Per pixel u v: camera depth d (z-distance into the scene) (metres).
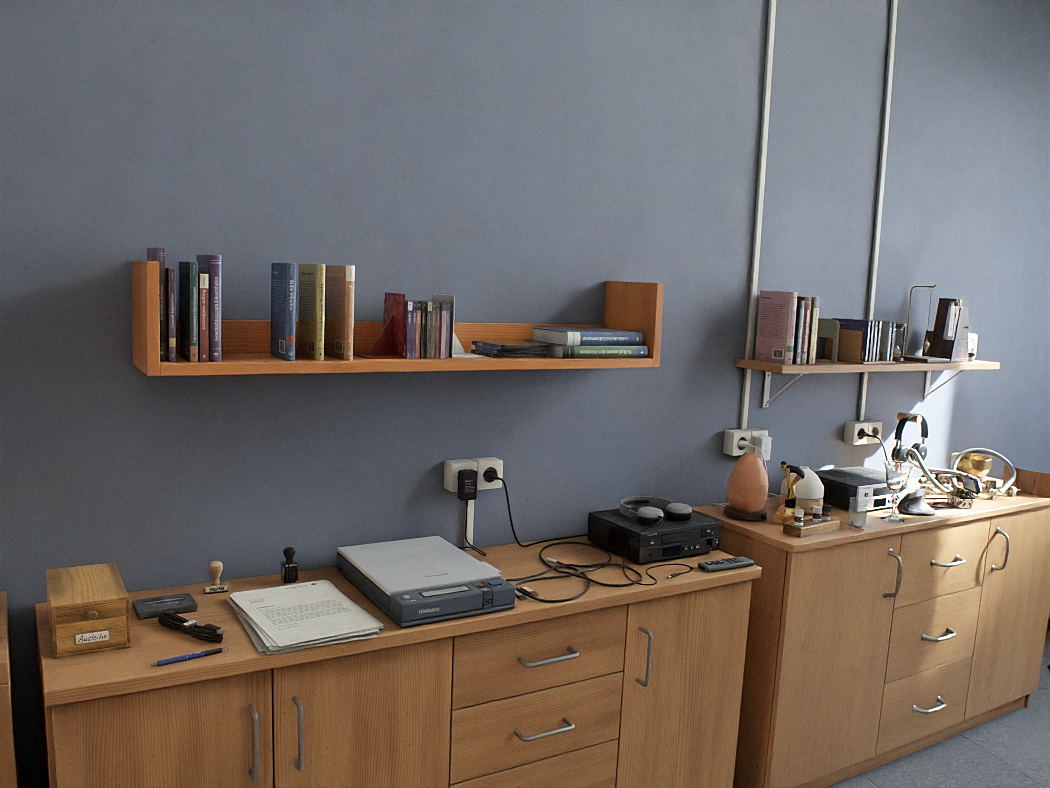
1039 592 3.005
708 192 2.515
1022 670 3.023
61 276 1.705
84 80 1.676
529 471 2.333
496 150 2.154
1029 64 3.242
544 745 1.962
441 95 2.061
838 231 2.814
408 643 1.726
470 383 2.206
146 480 1.841
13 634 1.745
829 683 2.460
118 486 1.814
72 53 1.658
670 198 2.448
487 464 2.215
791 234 2.707
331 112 1.934
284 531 2.012
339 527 2.080
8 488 1.707
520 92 2.165
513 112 2.163
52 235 1.687
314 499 2.039
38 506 1.740
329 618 1.728
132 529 1.840
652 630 2.080
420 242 2.086
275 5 1.840
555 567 2.125
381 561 1.957
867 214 2.875
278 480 1.989
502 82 2.136
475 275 2.172
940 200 3.064
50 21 1.631
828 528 2.414
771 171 2.629
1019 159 3.283
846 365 2.634
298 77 1.886
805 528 2.354
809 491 2.575
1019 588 2.929
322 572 2.037
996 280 3.305
